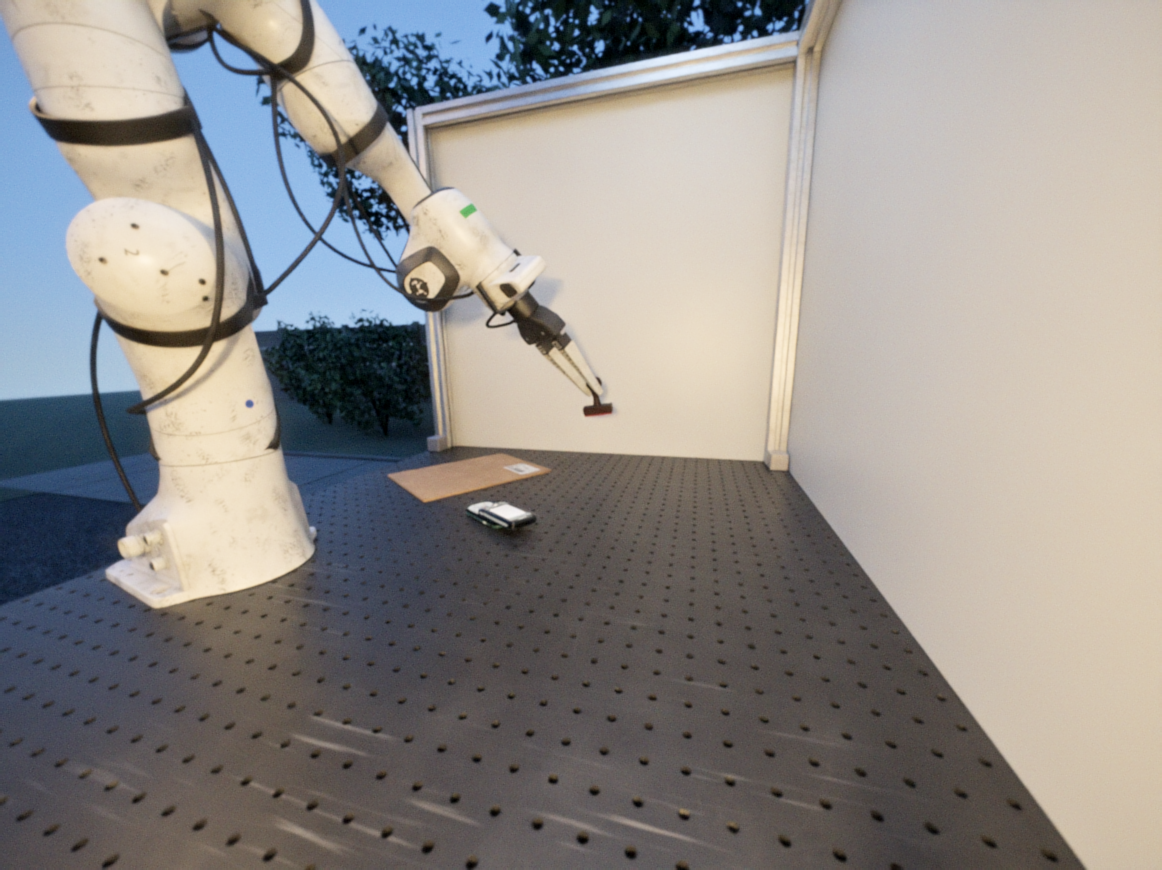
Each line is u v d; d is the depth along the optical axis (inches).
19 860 7.91
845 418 21.60
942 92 13.62
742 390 36.63
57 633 14.77
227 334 15.80
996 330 10.75
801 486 29.85
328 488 31.29
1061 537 8.55
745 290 34.89
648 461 37.83
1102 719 7.46
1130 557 7.14
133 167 14.87
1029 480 9.46
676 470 34.78
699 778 9.49
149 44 14.48
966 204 12.18
